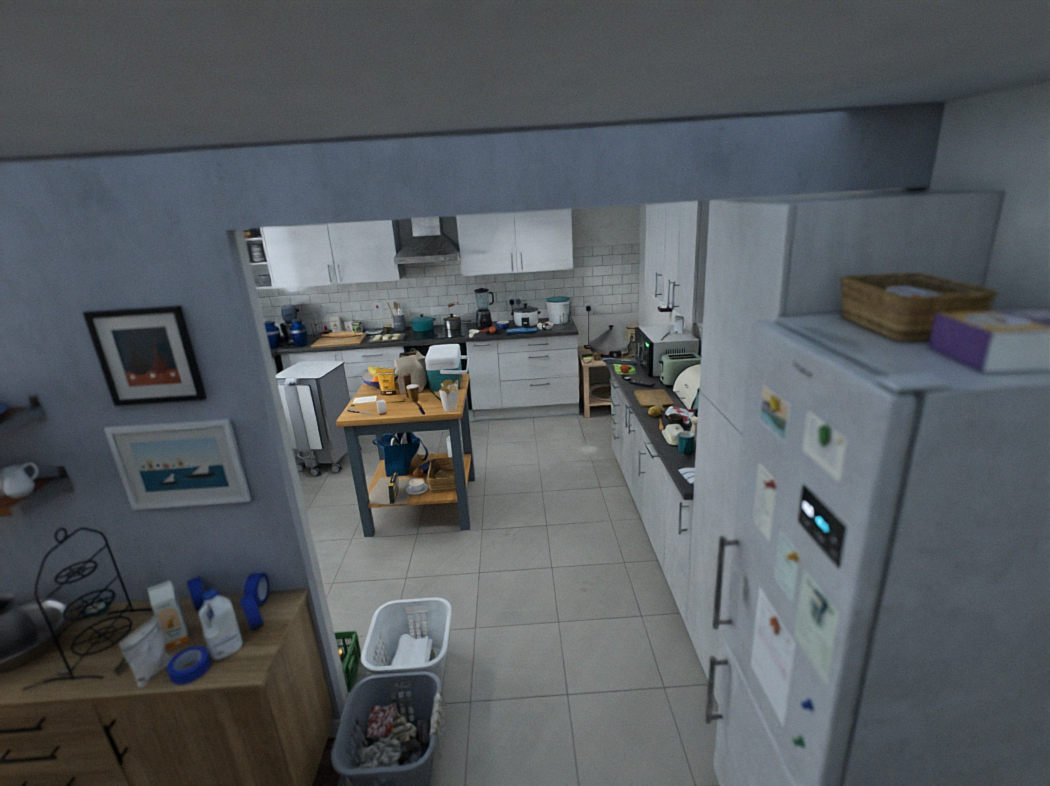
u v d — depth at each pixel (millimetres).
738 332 1830
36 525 2014
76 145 1414
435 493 3831
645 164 1663
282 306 5428
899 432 1004
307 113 1119
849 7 605
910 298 1200
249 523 2043
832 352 1230
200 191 1645
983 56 947
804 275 1514
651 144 1645
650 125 1627
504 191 1675
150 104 919
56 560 2068
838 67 967
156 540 2054
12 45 558
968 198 1458
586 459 4698
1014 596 1147
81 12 478
